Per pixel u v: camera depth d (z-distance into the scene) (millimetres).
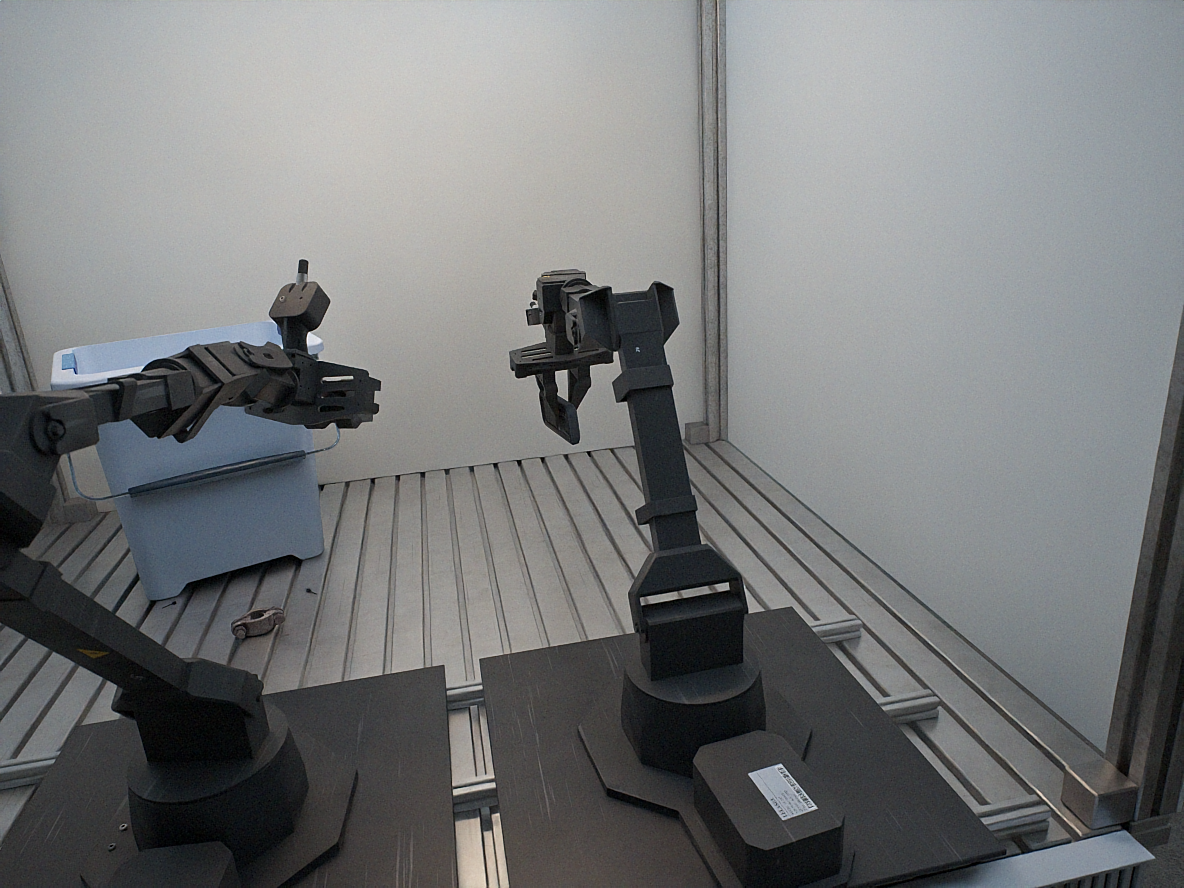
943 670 879
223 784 622
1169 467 596
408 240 1436
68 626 482
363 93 1351
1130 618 648
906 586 1045
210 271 1386
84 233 1329
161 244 1358
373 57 1338
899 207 960
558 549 1215
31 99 1259
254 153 1345
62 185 1303
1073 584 758
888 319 1011
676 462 742
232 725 638
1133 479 677
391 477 1553
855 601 1024
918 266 937
